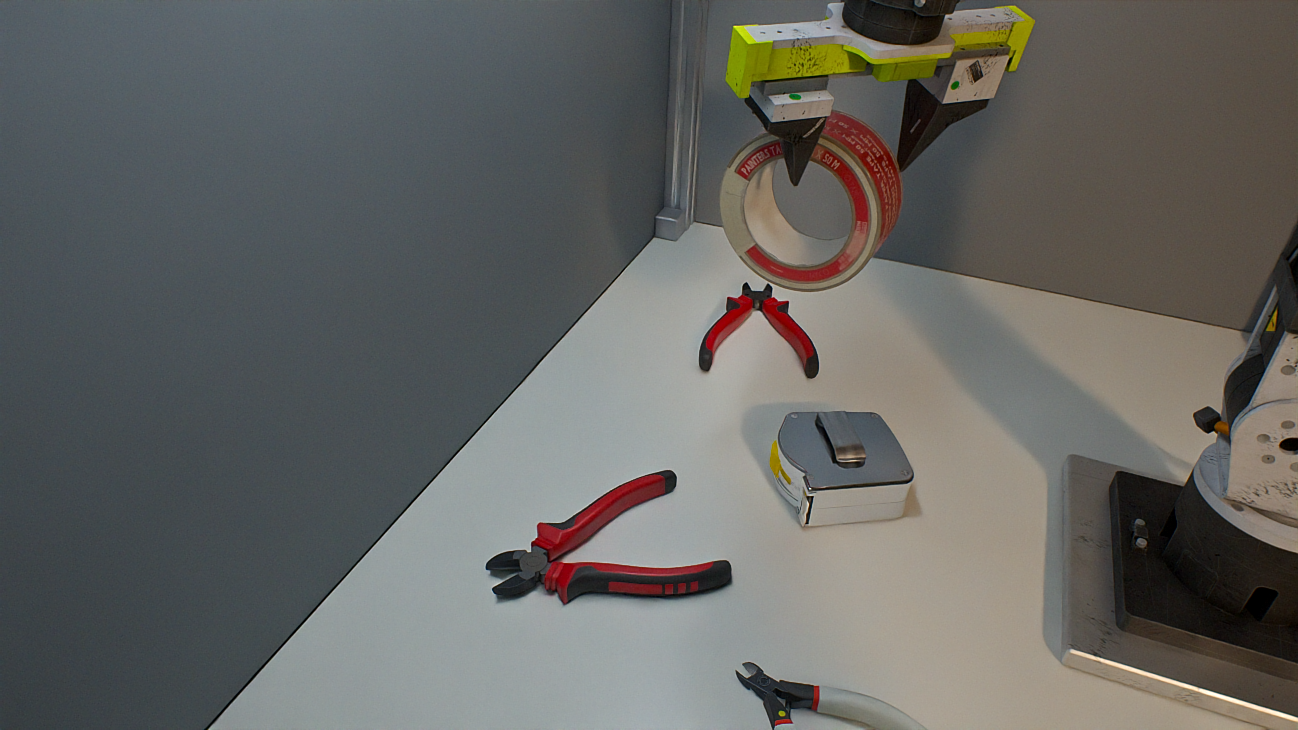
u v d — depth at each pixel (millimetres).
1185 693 489
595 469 652
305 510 506
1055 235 861
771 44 456
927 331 824
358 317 510
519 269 689
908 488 598
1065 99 792
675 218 957
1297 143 738
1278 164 752
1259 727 482
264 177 415
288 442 478
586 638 525
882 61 463
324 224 463
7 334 315
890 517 611
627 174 858
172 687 437
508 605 544
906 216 911
